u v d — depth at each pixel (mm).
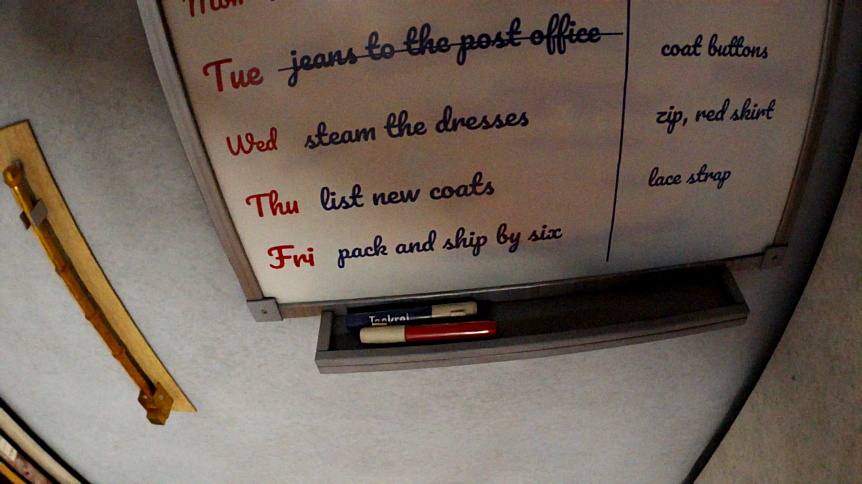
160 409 592
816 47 344
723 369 624
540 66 365
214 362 581
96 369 604
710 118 390
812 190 445
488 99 381
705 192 435
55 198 424
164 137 398
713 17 337
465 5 337
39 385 647
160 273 492
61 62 346
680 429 719
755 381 654
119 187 426
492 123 393
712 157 413
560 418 666
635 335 451
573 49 357
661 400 657
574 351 460
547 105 384
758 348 602
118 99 373
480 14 341
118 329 541
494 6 338
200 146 392
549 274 489
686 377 627
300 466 746
